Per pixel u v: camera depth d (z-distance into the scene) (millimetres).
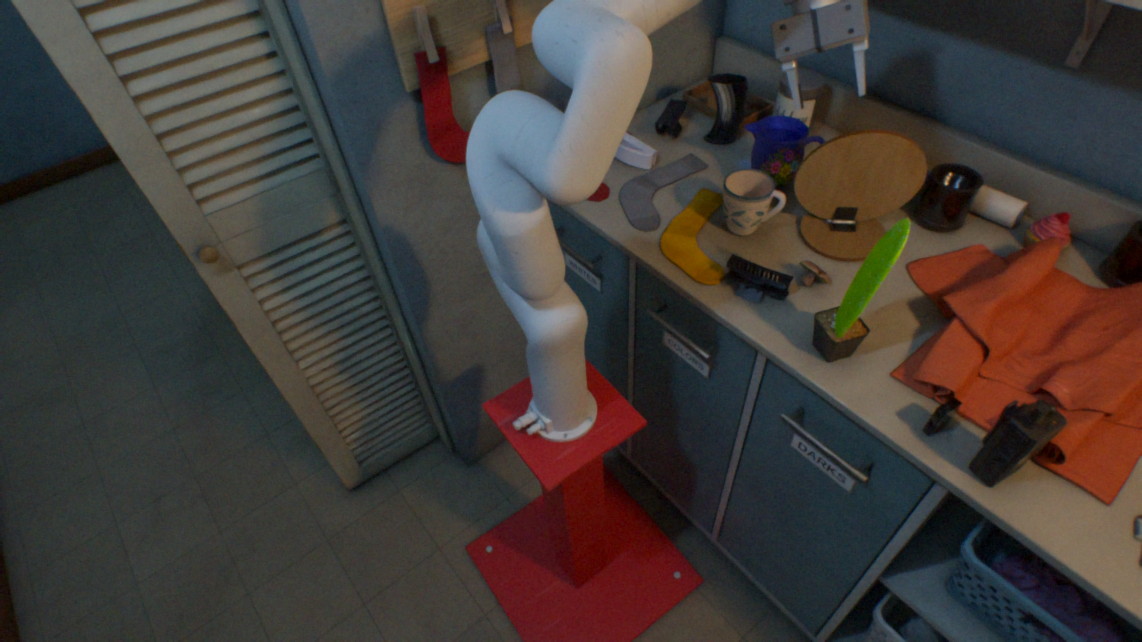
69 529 1851
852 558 1163
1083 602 1020
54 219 2878
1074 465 836
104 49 928
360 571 1722
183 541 1807
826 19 759
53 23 874
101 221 2848
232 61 1035
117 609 1689
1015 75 1102
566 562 1585
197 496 1901
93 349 2326
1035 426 744
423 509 1833
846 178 1088
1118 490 814
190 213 1133
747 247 1162
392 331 1603
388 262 1329
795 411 1070
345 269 1409
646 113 1490
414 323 1442
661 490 1816
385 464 1901
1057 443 807
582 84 622
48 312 2471
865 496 1039
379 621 1632
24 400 2183
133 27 941
